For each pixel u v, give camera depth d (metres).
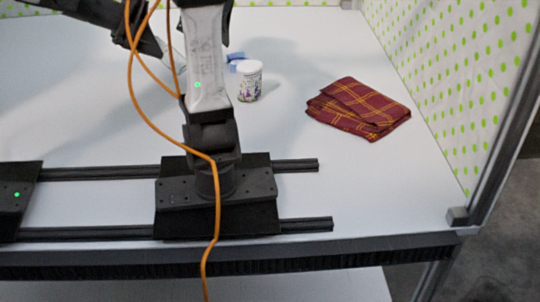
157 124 0.990
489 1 0.737
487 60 0.759
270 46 1.269
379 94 1.064
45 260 0.714
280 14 1.432
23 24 1.356
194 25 0.629
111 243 0.745
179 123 0.995
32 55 1.208
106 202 0.814
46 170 0.841
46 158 0.895
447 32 0.899
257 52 1.241
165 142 0.946
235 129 0.745
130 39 0.773
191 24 0.628
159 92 1.083
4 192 0.769
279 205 0.826
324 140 0.968
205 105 0.695
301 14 1.437
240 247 0.756
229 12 0.992
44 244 0.734
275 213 0.776
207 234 0.736
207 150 0.741
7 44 1.257
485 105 0.775
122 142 0.941
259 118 1.018
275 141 0.960
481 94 0.786
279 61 1.208
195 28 0.632
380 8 1.289
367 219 0.807
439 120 0.959
